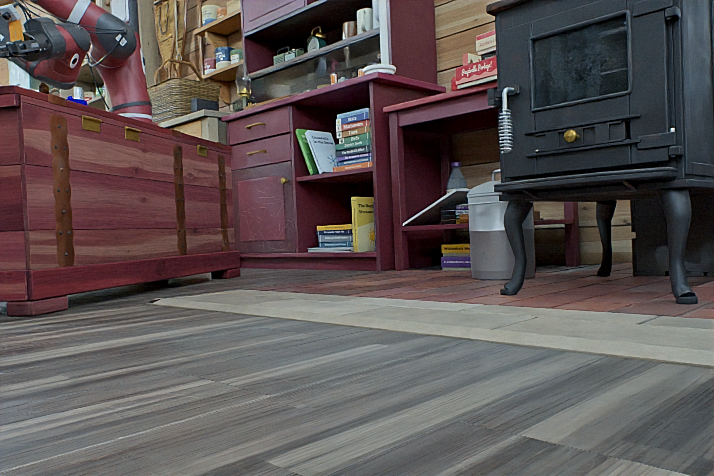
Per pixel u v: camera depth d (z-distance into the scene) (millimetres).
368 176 2604
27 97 1405
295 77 3129
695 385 582
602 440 447
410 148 2496
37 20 1622
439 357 752
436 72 2630
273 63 3241
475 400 561
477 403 551
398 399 575
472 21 2504
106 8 3889
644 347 713
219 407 575
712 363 648
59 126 1494
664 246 1556
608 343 743
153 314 1318
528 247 1655
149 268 1821
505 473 394
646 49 1058
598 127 1116
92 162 1612
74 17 1929
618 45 1565
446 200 2211
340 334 952
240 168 2978
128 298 1712
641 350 708
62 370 778
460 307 1121
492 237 1646
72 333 1095
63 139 1509
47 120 1462
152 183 1879
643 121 1066
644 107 1064
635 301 1101
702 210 1492
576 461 410
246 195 2948
